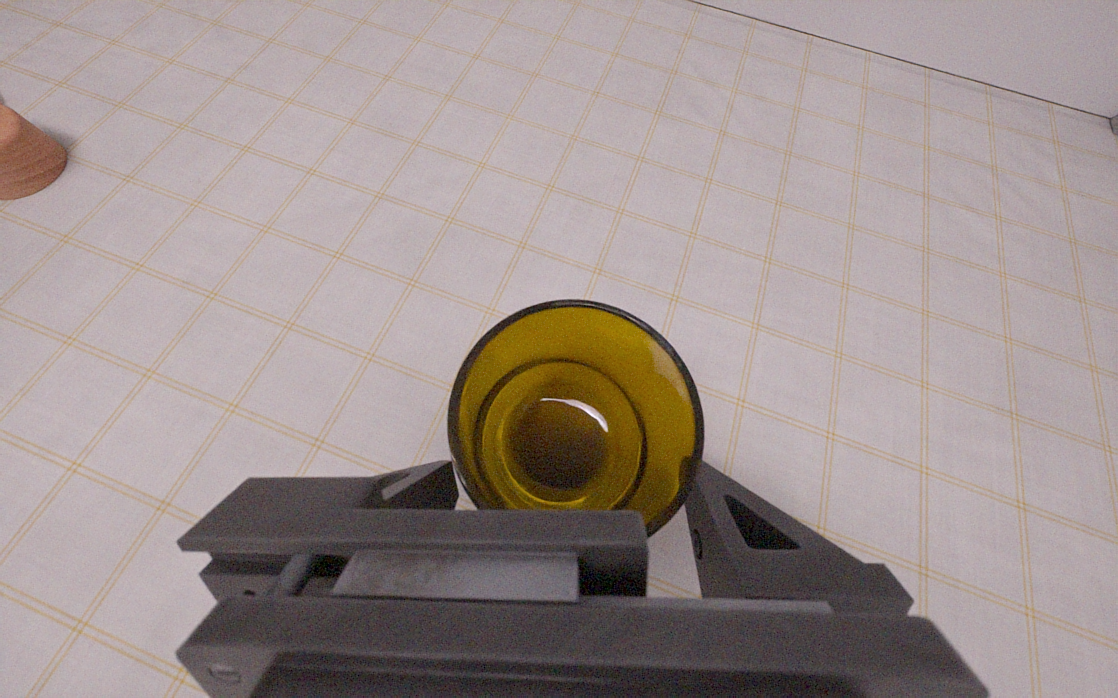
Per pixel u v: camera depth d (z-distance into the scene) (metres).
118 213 0.222
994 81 0.302
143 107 0.252
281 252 0.219
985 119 0.290
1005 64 0.291
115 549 0.163
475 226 0.232
